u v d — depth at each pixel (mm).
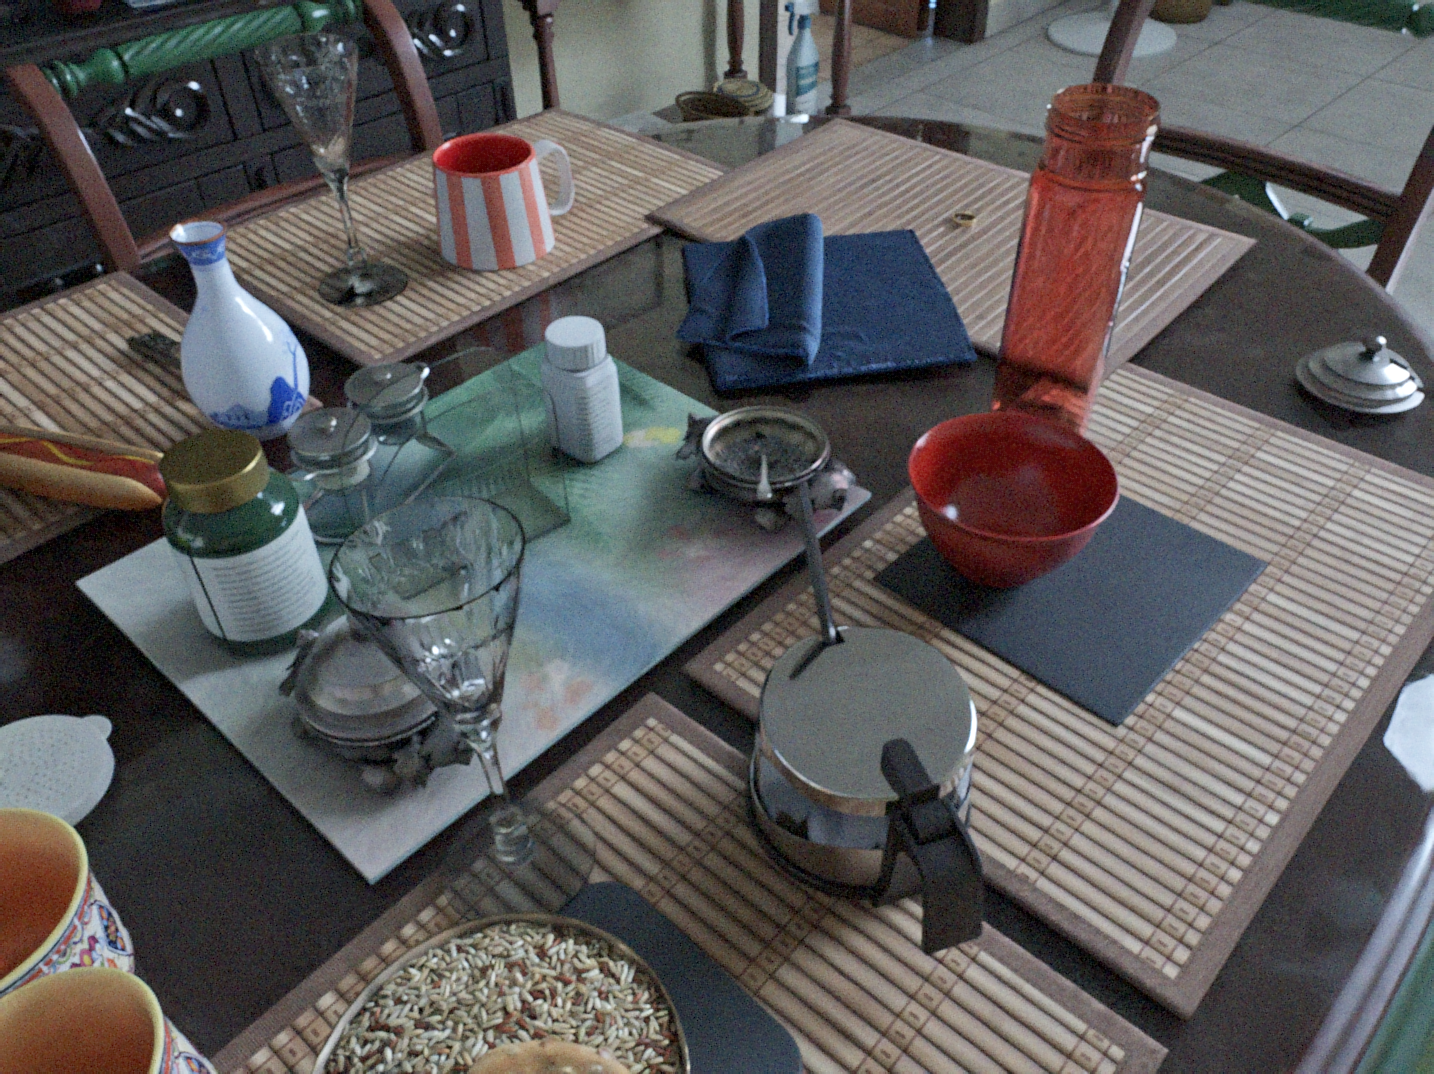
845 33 2546
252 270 1004
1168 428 816
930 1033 495
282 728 619
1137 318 925
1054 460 713
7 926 525
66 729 616
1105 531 733
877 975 515
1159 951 522
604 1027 442
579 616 678
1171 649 657
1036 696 634
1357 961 530
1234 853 559
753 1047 488
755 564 710
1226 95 3254
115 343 917
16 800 583
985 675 646
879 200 1092
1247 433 810
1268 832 568
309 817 576
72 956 461
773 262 965
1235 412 829
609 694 634
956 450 720
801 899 543
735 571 706
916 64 3481
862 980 513
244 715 626
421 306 956
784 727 525
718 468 726
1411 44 3506
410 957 471
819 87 3358
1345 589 693
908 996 507
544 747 609
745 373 864
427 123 1388
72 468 746
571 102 2590
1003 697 633
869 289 953
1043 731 616
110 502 744
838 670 545
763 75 2984
